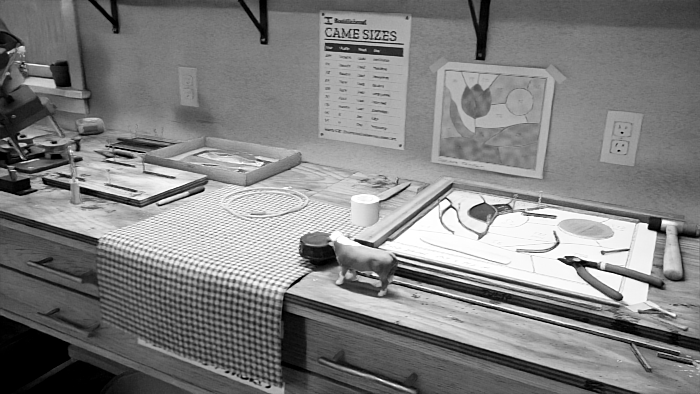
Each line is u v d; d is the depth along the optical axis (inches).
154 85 74.76
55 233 47.94
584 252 43.21
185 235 46.20
